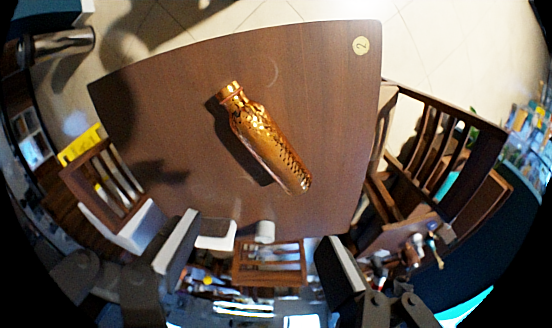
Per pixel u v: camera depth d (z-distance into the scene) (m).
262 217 0.478
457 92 1.022
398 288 0.431
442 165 0.822
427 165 1.007
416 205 1.004
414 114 1.125
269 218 0.480
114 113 0.325
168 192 0.446
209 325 2.437
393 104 0.609
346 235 1.637
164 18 0.859
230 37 0.258
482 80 0.946
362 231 1.936
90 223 1.204
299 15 0.871
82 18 0.718
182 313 2.450
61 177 0.280
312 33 0.253
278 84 0.292
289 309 3.237
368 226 1.745
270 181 0.399
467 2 0.678
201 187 0.421
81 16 0.687
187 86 0.295
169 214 0.514
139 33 0.890
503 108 1.058
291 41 0.260
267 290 2.566
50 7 0.349
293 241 0.766
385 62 0.965
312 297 3.597
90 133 1.107
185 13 0.855
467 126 0.308
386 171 1.378
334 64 0.274
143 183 0.438
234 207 0.457
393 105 0.611
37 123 1.157
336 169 0.379
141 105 0.314
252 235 0.544
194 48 0.264
